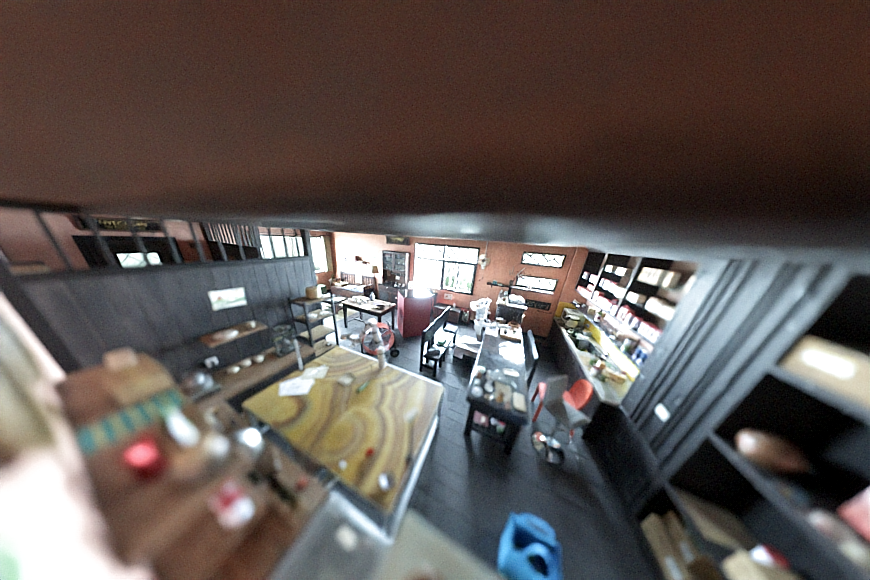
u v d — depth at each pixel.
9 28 0.075
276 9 0.062
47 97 0.118
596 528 1.683
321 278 7.383
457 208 0.224
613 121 0.106
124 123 0.145
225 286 2.098
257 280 2.361
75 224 3.054
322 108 0.111
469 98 0.096
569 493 1.910
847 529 0.828
